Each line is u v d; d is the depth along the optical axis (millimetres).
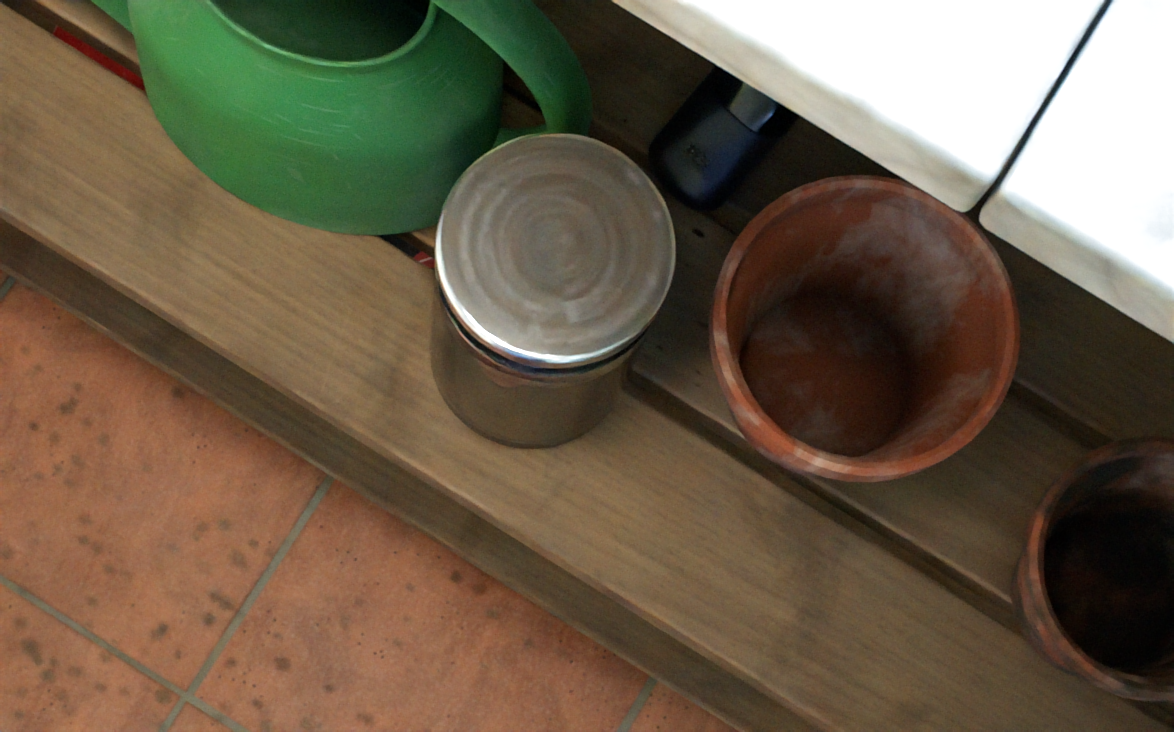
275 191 1106
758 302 1123
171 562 1527
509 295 956
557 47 974
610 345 955
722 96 1121
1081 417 1161
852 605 1130
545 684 1530
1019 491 1150
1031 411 1475
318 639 1524
